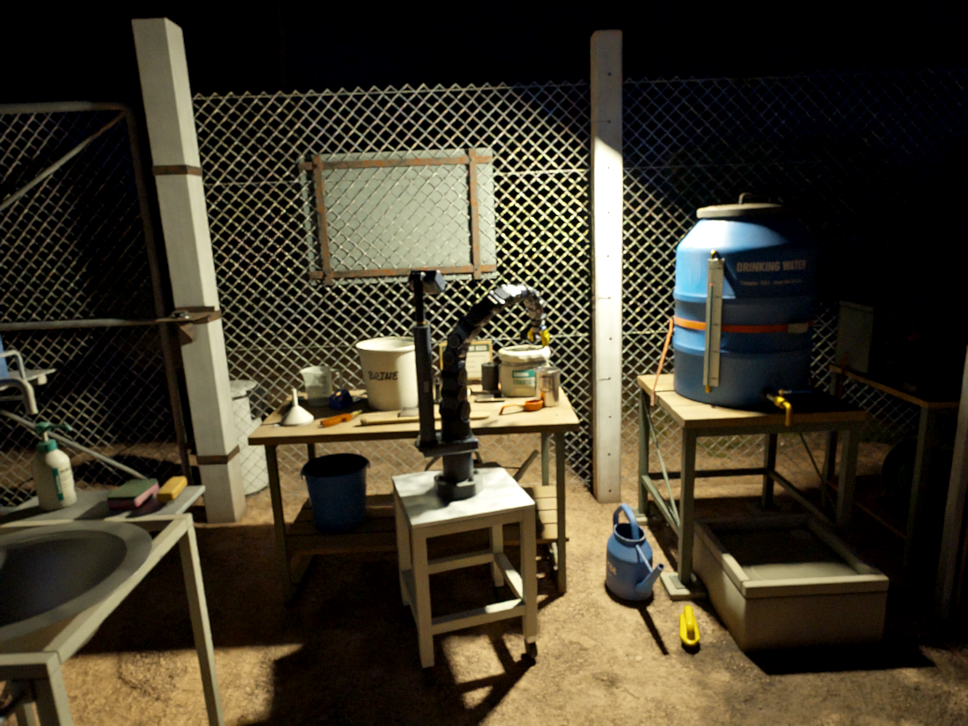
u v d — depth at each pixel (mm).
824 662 2008
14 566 1212
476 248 3015
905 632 2134
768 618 2040
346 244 3015
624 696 1899
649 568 2222
